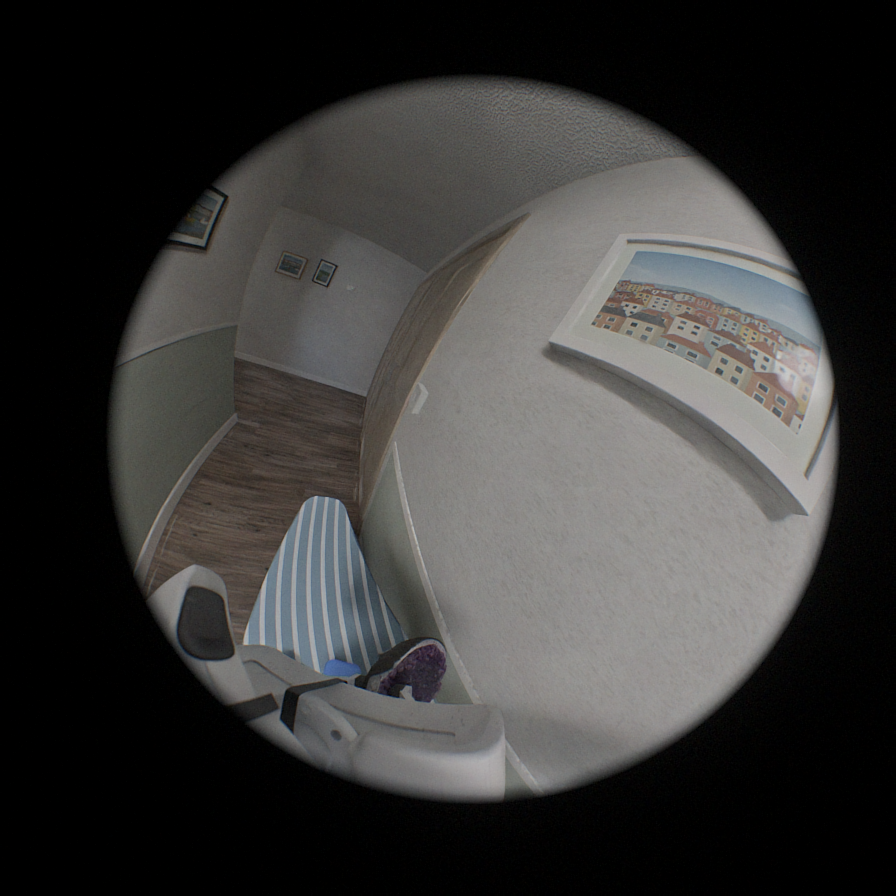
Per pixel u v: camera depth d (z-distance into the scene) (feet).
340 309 5.995
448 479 1.217
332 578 0.926
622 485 0.472
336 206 2.219
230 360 2.086
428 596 1.060
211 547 1.039
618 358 0.488
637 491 0.431
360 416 7.460
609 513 0.481
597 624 0.364
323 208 2.249
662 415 0.406
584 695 0.229
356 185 1.437
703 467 0.285
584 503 0.556
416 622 1.138
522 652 0.493
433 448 1.477
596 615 0.382
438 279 3.773
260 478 2.734
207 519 1.230
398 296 6.832
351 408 7.499
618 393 0.534
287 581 0.686
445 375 1.634
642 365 0.422
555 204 0.936
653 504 0.382
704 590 0.174
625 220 0.445
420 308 4.220
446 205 1.999
